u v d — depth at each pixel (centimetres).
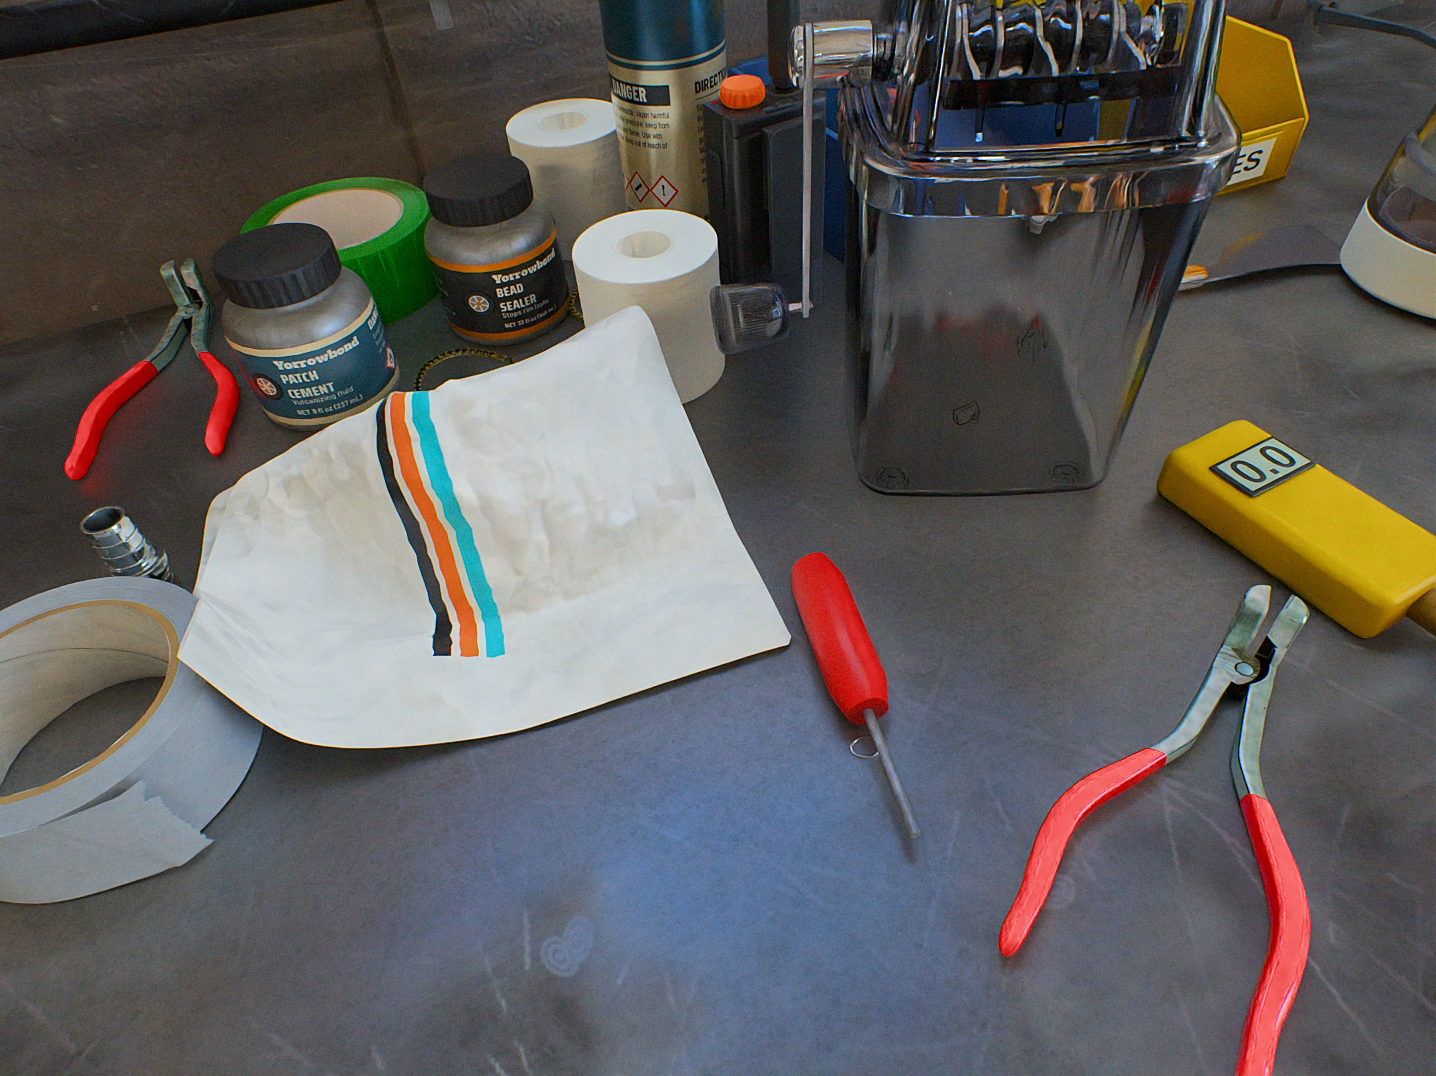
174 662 33.6
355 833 33.4
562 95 66.8
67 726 37.5
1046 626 37.9
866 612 39.0
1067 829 30.8
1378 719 34.1
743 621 38.0
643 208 55.6
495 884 31.7
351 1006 29.3
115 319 59.1
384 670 36.9
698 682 37.0
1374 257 51.0
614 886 31.4
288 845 33.2
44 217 58.9
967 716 35.2
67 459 47.8
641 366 41.7
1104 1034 27.5
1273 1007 26.8
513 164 51.5
